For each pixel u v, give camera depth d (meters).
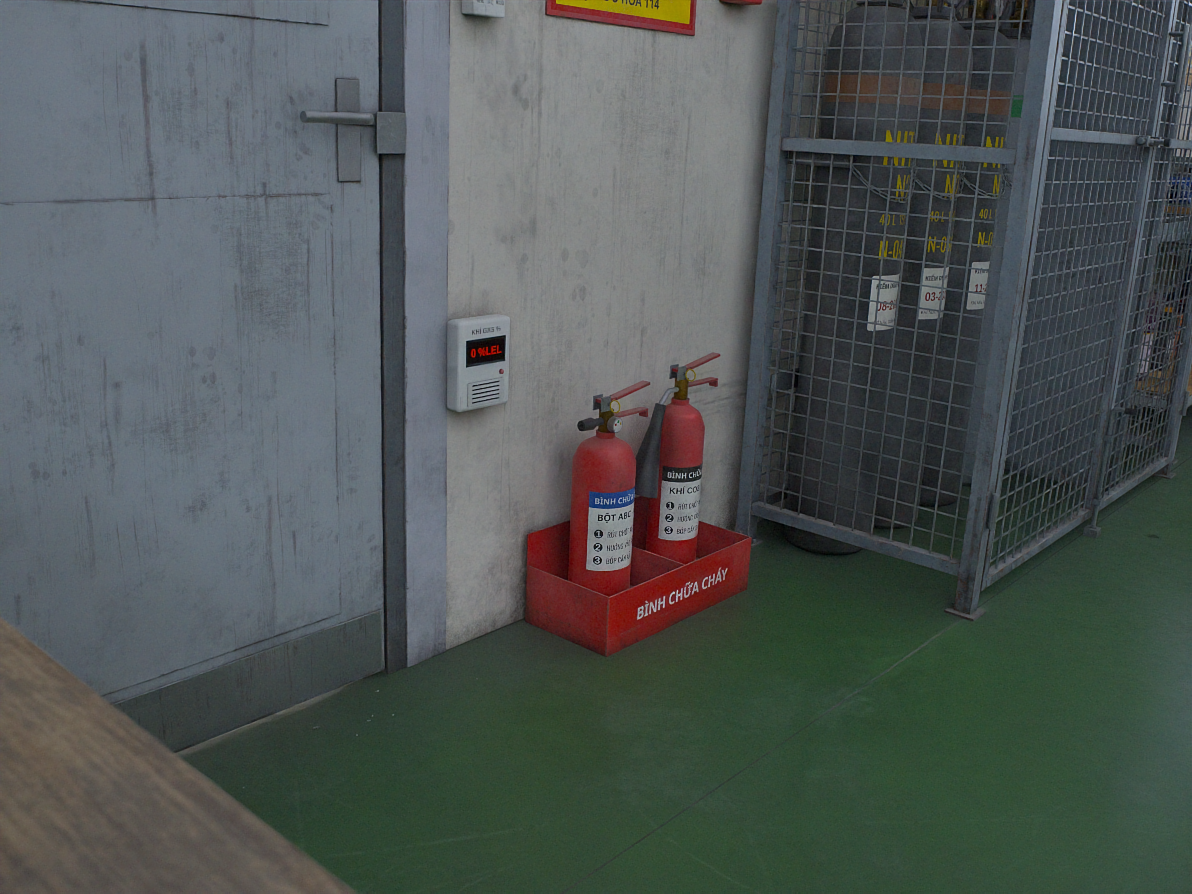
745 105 2.595
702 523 2.648
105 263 1.551
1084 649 2.349
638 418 2.544
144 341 1.619
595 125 2.233
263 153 1.701
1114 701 2.131
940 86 2.699
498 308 2.141
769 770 1.860
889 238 2.609
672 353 2.588
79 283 1.529
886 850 1.659
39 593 1.579
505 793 1.766
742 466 2.833
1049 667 2.263
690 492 2.476
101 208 1.530
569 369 2.331
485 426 2.183
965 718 2.050
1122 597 2.630
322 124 1.767
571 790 1.782
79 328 1.543
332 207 1.815
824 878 1.591
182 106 1.588
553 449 2.348
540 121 2.118
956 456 3.191
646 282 2.461
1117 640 2.398
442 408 2.083
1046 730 2.017
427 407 2.054
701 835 1.680
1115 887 1.587
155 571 1.712
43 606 1.588
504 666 2.182
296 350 1.819
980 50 2.883
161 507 1.697
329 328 1.859
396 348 1.975
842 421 2.718
